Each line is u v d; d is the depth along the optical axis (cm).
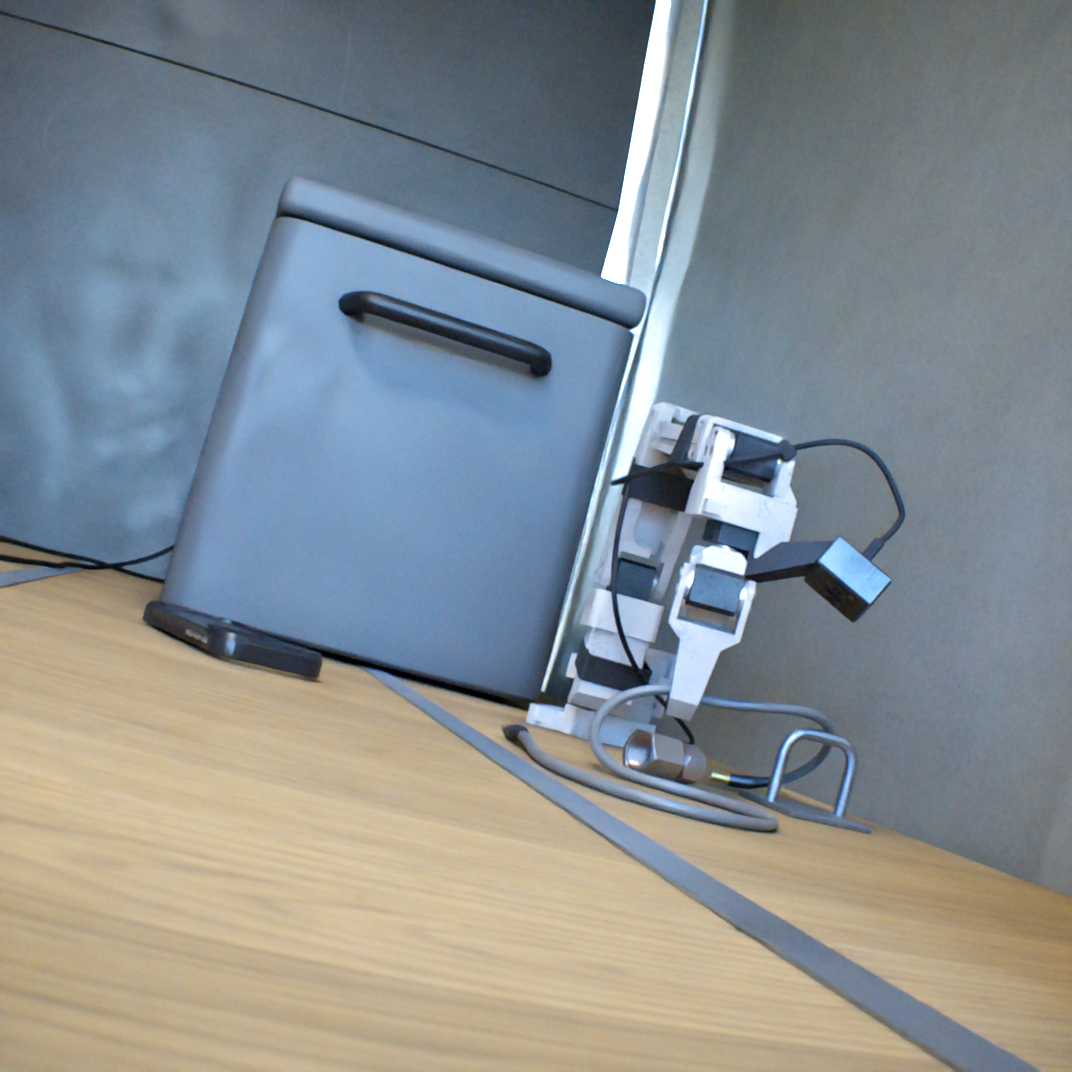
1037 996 32.3
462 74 183.4
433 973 21.4
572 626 175.0
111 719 39.5
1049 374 85.5
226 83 174.2
